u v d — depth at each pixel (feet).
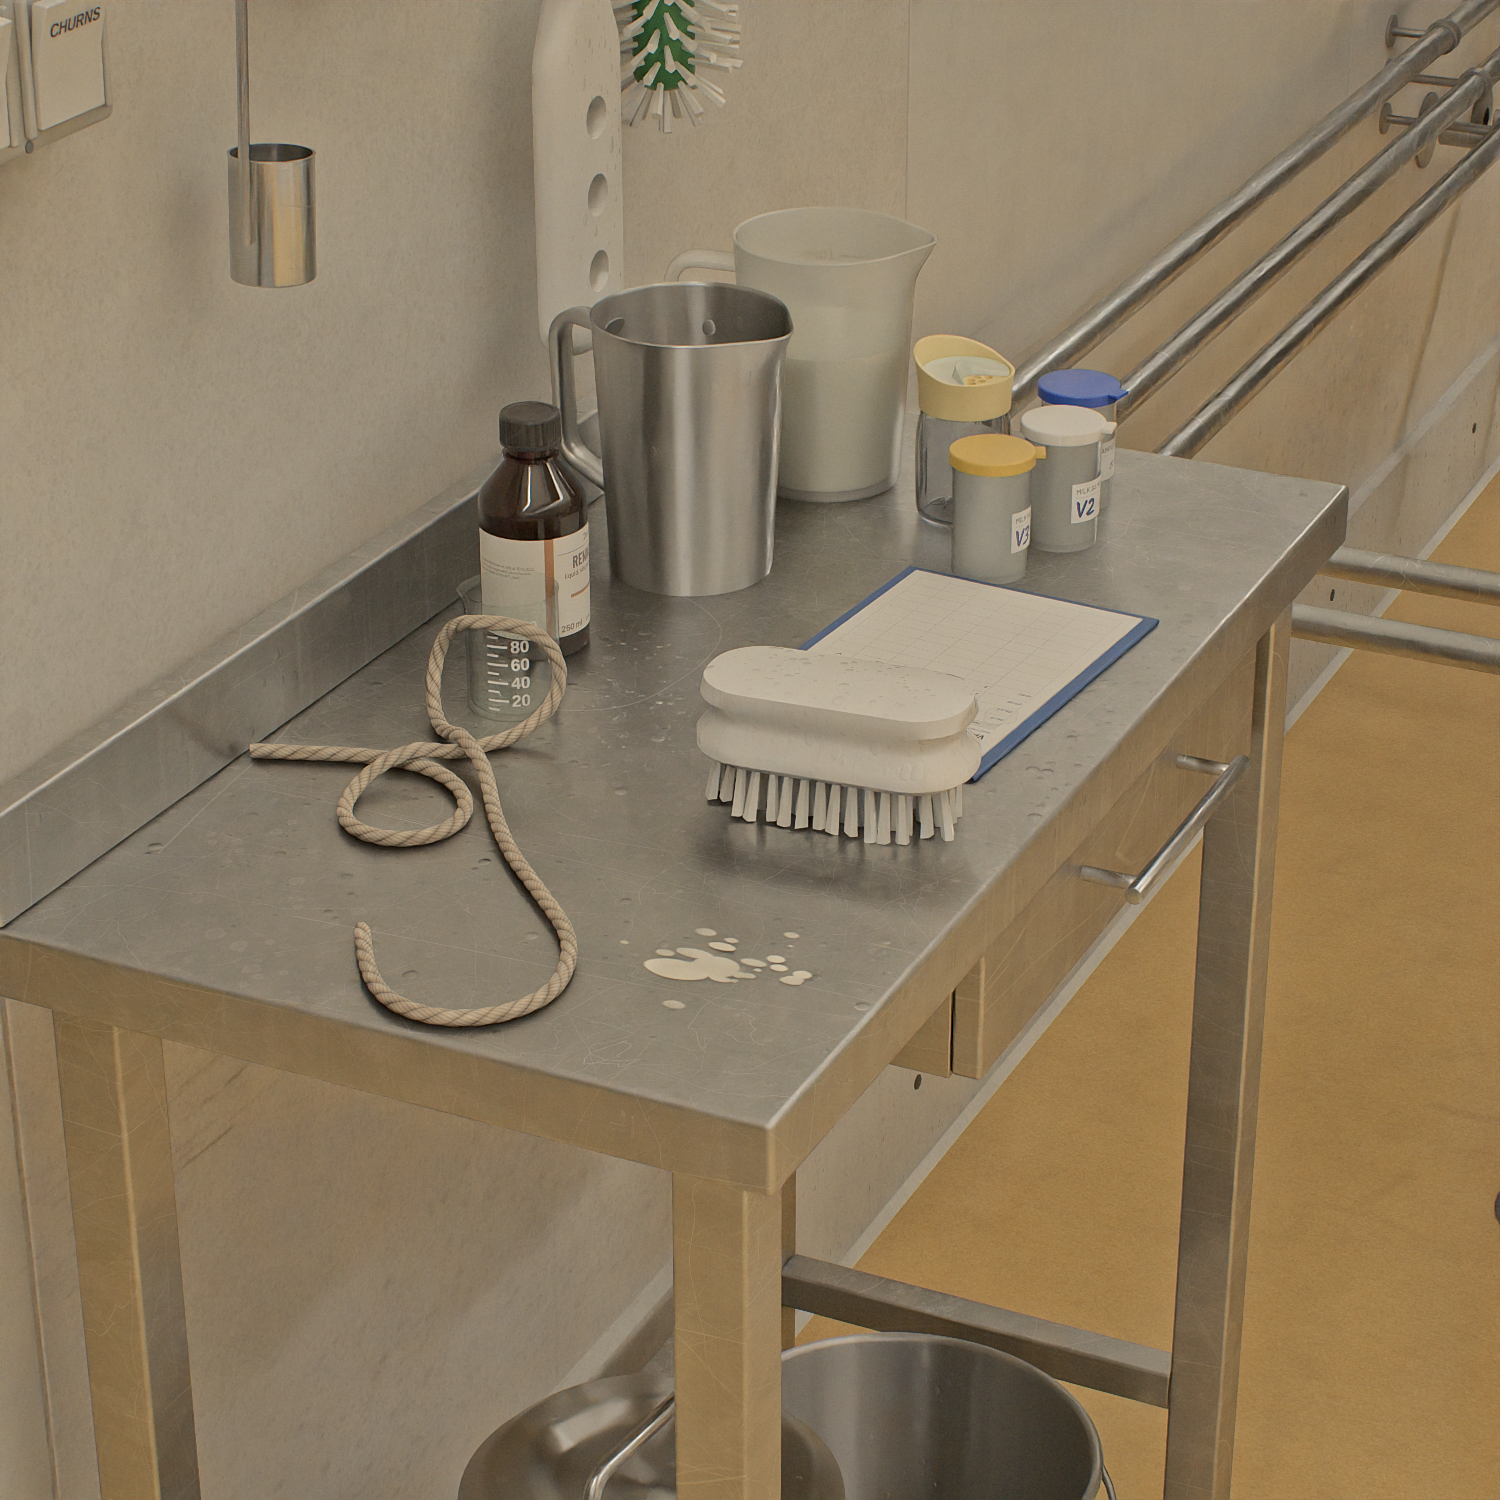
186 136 6.395
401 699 6.703
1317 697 13.712
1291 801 12.929
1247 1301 10.142
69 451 6.256
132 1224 6.170
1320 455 13.500
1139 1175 10.728
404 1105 7.844
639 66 7.595
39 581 6.249
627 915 5.954
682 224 8.261
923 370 7.314
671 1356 8.618
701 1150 5.449
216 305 6.586
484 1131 8.221
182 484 6.597
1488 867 12.474
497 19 7.316
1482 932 12.058
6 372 6.049
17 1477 6.719
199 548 6.689
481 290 7.470
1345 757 13.249
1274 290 12.568
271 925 5.925
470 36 7.231
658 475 7.010
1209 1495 8.609
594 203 7.439
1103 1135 10.928
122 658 6.527
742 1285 5.628
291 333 6.836
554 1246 8.680
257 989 5.736
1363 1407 9.694
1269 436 12.846
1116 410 10.125
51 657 6.325
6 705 6.230
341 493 7.116
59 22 5.695
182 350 6.514
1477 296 15.263
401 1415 8.111
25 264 6.039
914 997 5.818
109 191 6.216
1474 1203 10.585
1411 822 12.780
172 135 6.356
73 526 6.310
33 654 6.274
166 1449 6.408
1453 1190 10.648
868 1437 8.608
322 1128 7.531
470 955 5.834
